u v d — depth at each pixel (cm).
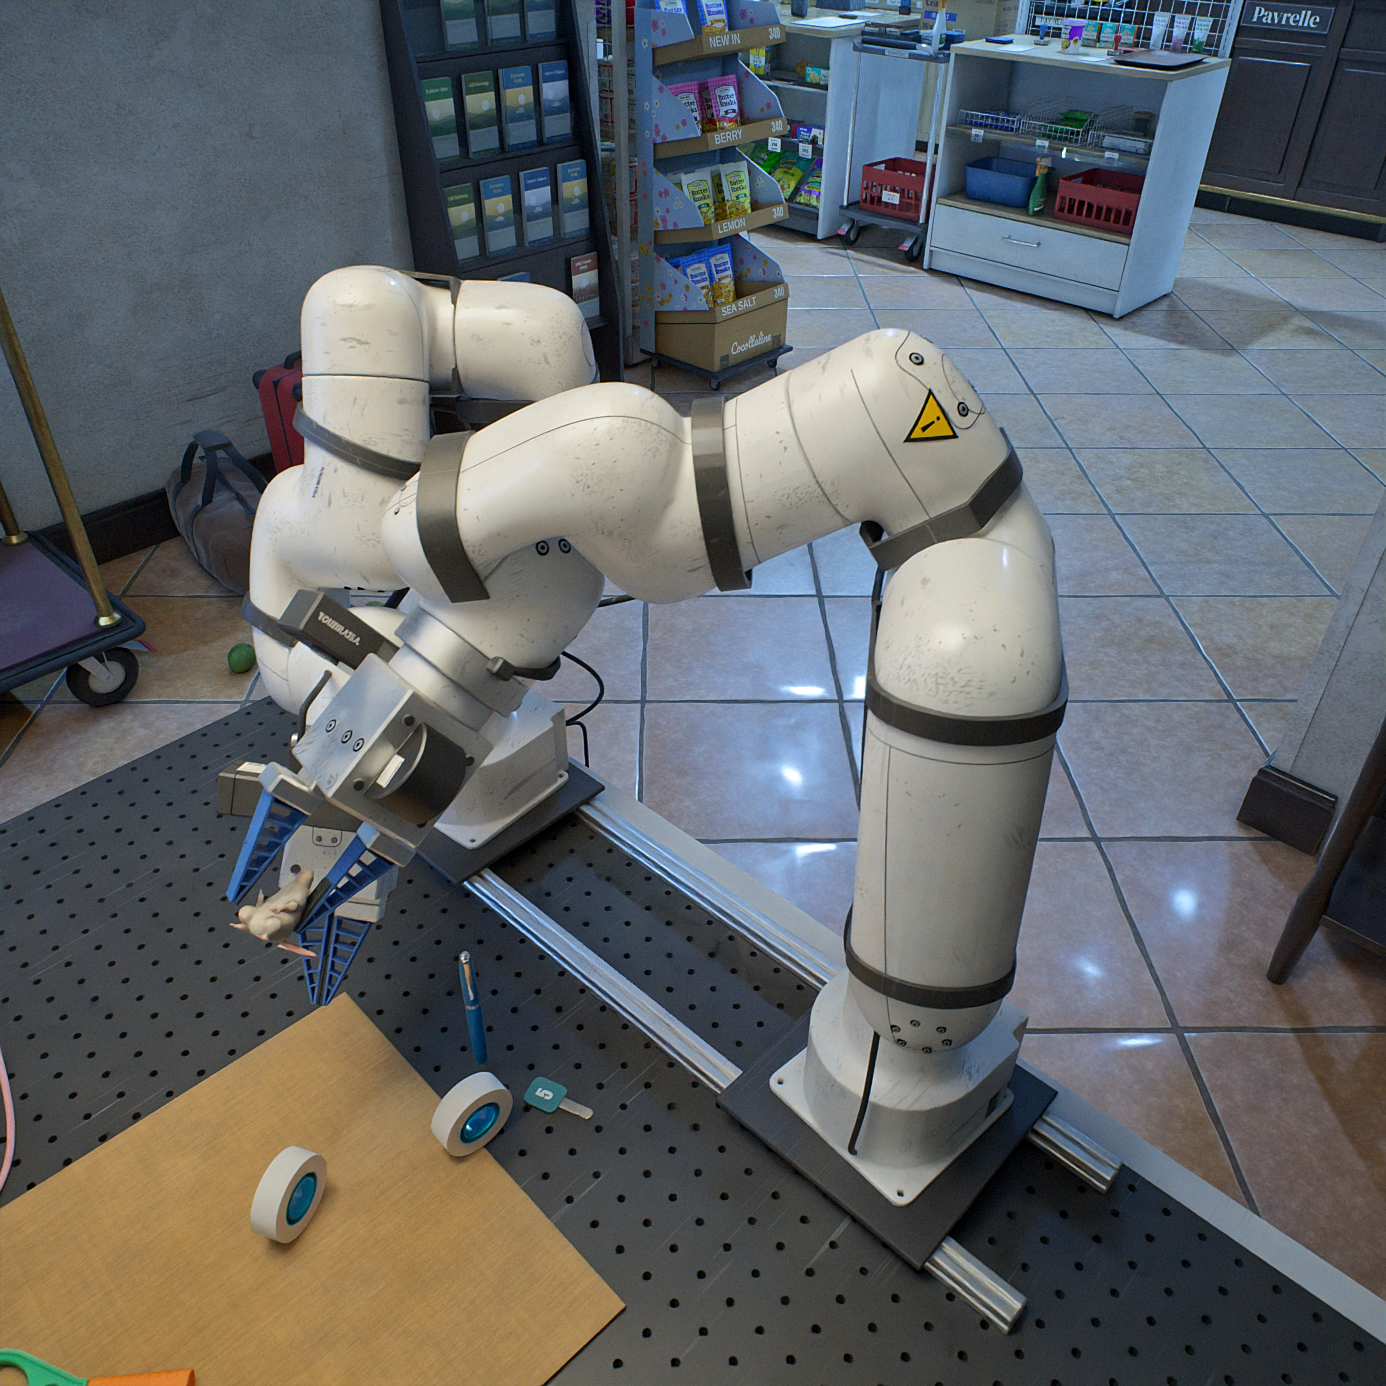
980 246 494.0
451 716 60.5
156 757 117.2
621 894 102.3
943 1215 75.9
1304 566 309.9
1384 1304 74.4
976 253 496.7
